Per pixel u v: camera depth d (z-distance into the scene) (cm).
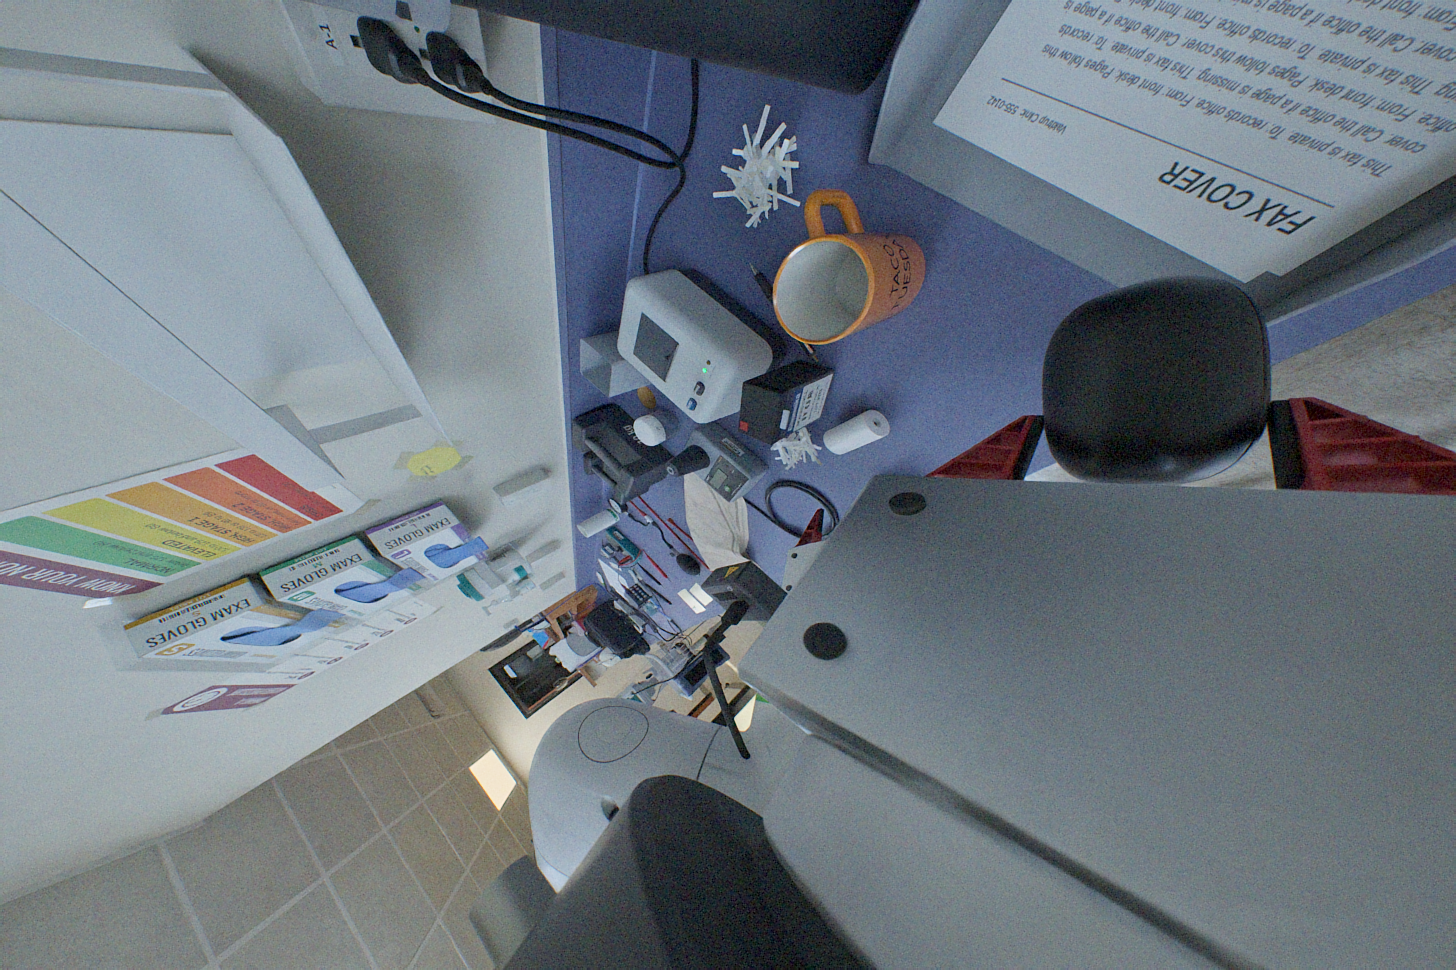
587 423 70.9
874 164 28.0
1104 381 8.2
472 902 235.0
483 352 51.0
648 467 69.2
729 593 23.5
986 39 21.4
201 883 127.1
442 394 52.4
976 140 23.6
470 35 25.8
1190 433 7.6
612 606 192.4
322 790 198.7
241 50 23.0
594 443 73.2
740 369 37.6
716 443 55.1
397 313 40.4
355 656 106.0
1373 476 6.4
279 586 56.7
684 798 5.6
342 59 23.4
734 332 38.6
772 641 5.9
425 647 137.8
